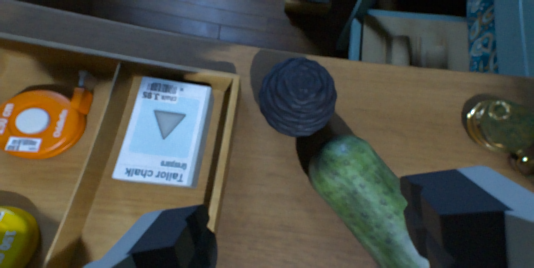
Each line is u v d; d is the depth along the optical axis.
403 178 0.061
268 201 0.228
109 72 0.246
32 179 0.219
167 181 0.202
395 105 0.261
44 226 0.211
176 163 0.206
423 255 0.061
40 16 0.263
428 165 0.246
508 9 0.398
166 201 0.219
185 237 0.059
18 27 0.258
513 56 0.376
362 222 0.189
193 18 1.331
